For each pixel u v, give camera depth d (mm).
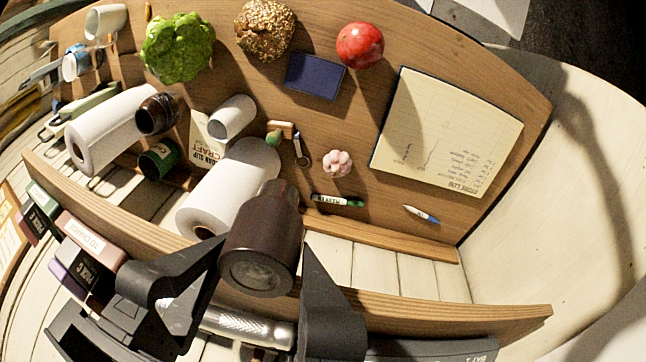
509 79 295
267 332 183
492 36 814
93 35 231
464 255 571
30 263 171
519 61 424
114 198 417
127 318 51
